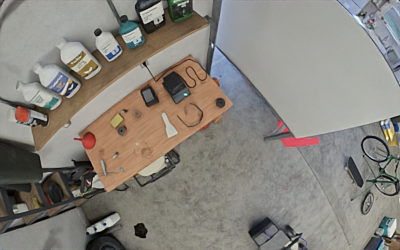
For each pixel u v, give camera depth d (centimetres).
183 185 179.8
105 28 56.2
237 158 188.5
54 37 40.2
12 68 31.4
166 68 121.2
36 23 29.4
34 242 60.2
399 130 180.8
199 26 64.8
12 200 66.4
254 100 206.7
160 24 62.1
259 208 172.6
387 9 102.7
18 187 56.4
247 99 206.8
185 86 110.3
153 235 161.7
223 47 134.9
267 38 84.4
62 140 96.0
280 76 97.2
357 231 148.0
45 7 27.9
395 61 141.8
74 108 54.9
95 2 42.1
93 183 131.0
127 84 104.8
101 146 105.6
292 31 65.4
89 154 103.7
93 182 126.8
